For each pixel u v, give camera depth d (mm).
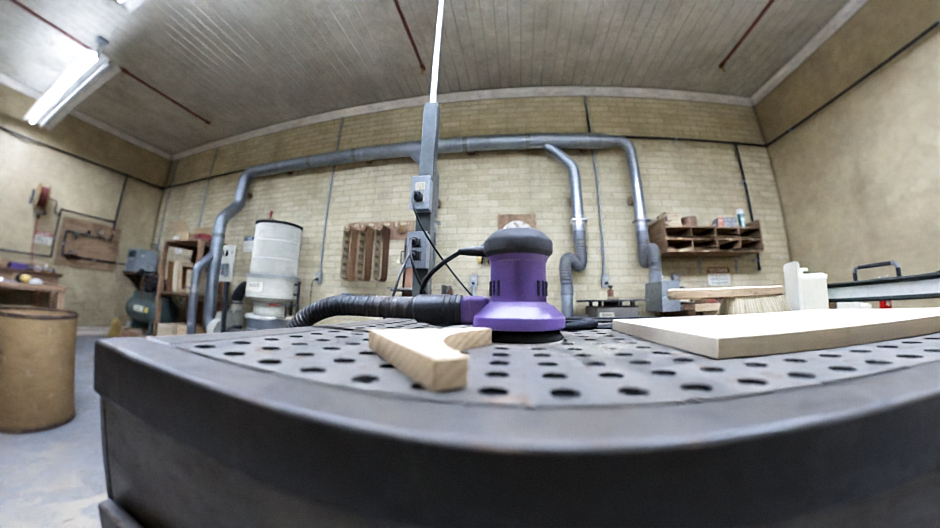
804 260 1941
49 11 1120
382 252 2683
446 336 248
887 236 1158
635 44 2105
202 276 2996
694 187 2433
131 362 131
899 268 299
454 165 2906
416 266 834
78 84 1566
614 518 78
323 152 3253
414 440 96
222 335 253
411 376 173
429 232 896
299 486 99
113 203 3044
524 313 333
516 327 326
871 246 1286
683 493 75
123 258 3220
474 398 142
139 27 1612
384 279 2738
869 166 1258
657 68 2329
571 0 1790
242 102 2914
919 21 669
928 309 170
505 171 2800
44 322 859
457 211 2813
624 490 80
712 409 99
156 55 1957
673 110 2596
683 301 2061
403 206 2925
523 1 1850
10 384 673
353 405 120
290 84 2727
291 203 3209
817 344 166
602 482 82
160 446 121
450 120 3013
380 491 94
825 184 1675
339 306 419
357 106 3208
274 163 3115
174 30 1756
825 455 64
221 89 2632
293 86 2765
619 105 2712
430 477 92
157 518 114
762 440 72
